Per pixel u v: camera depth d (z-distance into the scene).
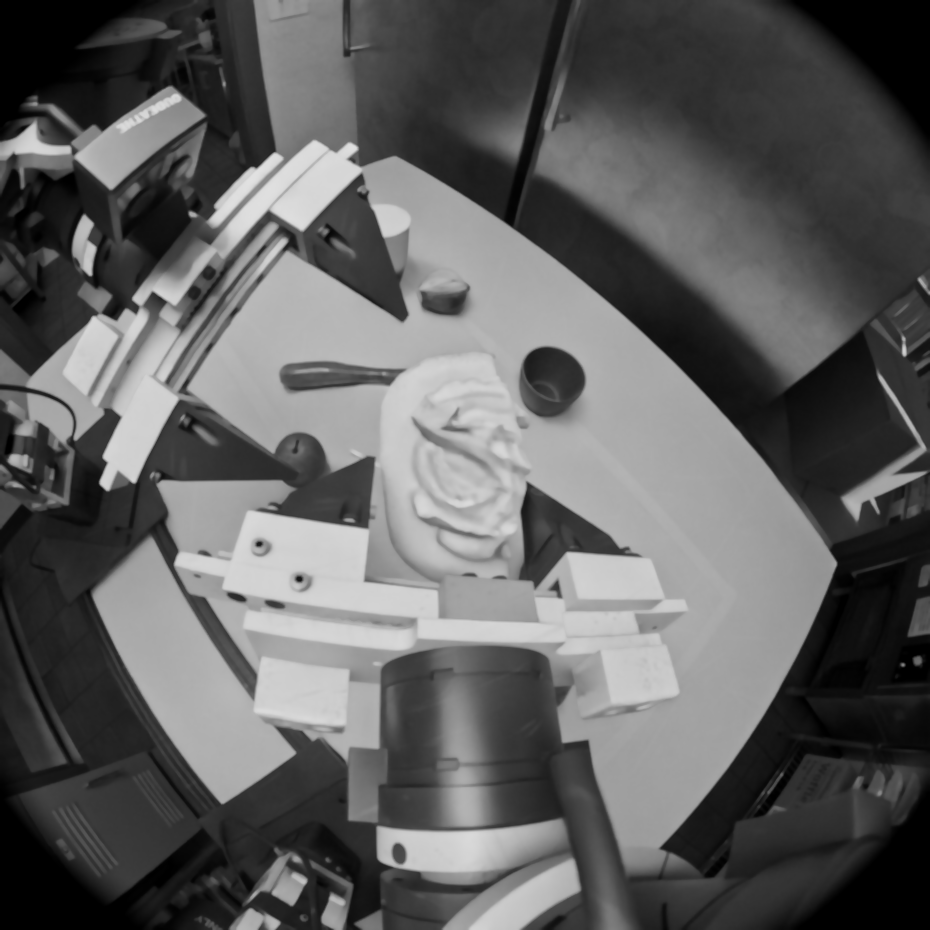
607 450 0.567
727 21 0.240
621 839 0.365
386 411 0.198
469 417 0.179
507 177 0.780
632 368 0.629
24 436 0.270
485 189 0.854
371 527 0.491
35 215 0.098
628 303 0.783
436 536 0.209
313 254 0.169
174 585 0.429
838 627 1.126
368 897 0.292
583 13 0.339
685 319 0.695
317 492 0.150
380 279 0.176
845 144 0.256
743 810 0.978
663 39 0.331
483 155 0.777
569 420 0.577
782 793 0.875
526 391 0.522
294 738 0.372
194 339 0.152
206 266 0.130
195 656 0.402
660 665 0.119
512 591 0.119
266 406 0.532
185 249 0.125
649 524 0.533
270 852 0.271
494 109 0.656
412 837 0.071
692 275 0.620
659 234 0.616
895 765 0.664
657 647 0.124
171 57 0.081
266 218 0.150
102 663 0.954
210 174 1.939
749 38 0.241
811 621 0.502
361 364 0.573
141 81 0.080
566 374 0.560
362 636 0.107
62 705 0.844
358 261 0.168
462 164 0.842
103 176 0.064
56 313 1.439
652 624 0.163
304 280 0.624
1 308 0.590
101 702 0.898
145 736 0.895
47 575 1.012
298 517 0.131
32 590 0.972
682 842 0.934
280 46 0.635
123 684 0.353
